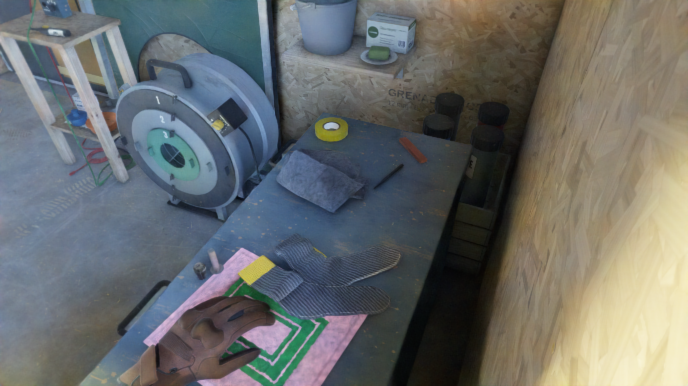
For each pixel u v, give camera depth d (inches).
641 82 9.31
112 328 53.52
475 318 49.11
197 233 65.46
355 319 28.38
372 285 30.63
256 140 60.89
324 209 36.47
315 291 29.60
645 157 7.74
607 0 17.28
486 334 29.56
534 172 27.64
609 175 9.79
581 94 17.21
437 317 54.47
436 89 60.39
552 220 15.74
